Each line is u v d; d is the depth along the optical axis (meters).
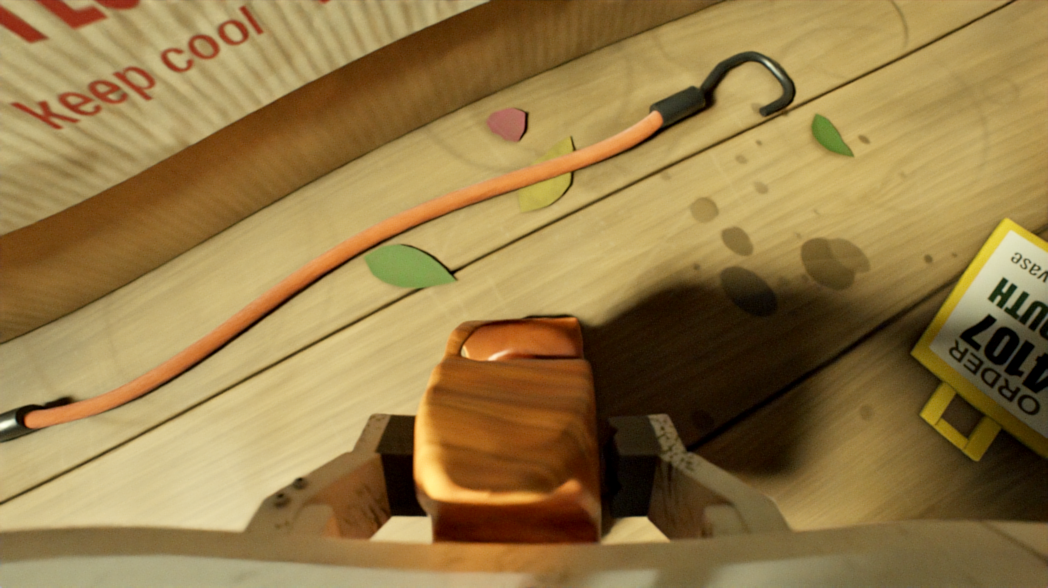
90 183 0.169
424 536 0.201
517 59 0.241
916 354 0.207
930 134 0.241
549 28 0.230
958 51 0.255
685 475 0.088
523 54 0.239
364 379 0.220
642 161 0.243
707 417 0.209
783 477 0.200
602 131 0.249
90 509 0.209
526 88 0.258
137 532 0.060
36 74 0.131
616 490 0.099
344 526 0.086
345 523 0.086
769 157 0.241
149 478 0.211
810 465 0.201
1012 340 0.206
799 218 0.231
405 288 0.231
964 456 0.197
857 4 0.267
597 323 0.222
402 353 0.223
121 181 0.175
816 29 0.263
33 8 0.119
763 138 0.244
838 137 0.240
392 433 0.100
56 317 0.234
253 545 0.059
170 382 0.224
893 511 0.193
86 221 0.191
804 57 0.258
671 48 0.262
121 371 0.227
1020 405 0.199
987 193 0.230
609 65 0.260
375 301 0.230
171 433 0.217
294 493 0.079
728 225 0.232
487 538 0.099
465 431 0.075
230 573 0.054
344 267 0.235
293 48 0.165
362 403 0.217
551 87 0.258
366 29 0.174
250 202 0.236
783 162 0.240
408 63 0.209
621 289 0.226
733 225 0.232
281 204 0.247
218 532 0.061
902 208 0.230
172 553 0.056
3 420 0.207
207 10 0.137
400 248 0.235
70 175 0.162
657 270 0.227
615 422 0.106
